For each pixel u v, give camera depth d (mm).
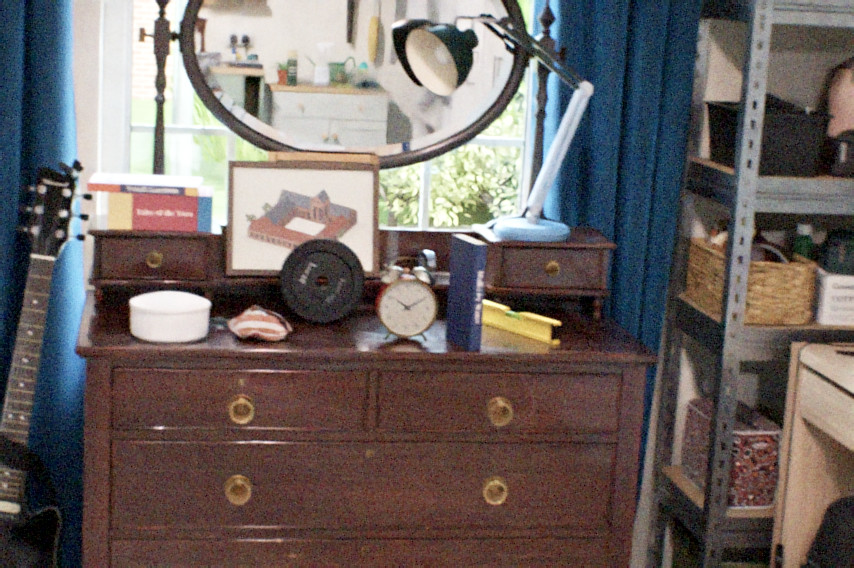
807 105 3511
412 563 2866
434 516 2855
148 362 2722
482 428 2837
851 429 2887
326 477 2810
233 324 2843
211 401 2752
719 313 3259
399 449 2821
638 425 2881
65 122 3161
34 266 3041
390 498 2836
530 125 3388
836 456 3158
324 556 2838
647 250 3420
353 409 2794
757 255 3304
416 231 3222
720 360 3190
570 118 3100
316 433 2792
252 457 2782
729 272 3151
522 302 3257
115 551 2778
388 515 2842
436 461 2836
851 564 2963
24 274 3277
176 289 3170
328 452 2802
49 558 3010
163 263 2985
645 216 3331
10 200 3152
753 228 3395
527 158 3577
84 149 3290
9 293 3192
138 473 2757
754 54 3065
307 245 2917
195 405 2749
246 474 2787
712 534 3247
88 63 3258
